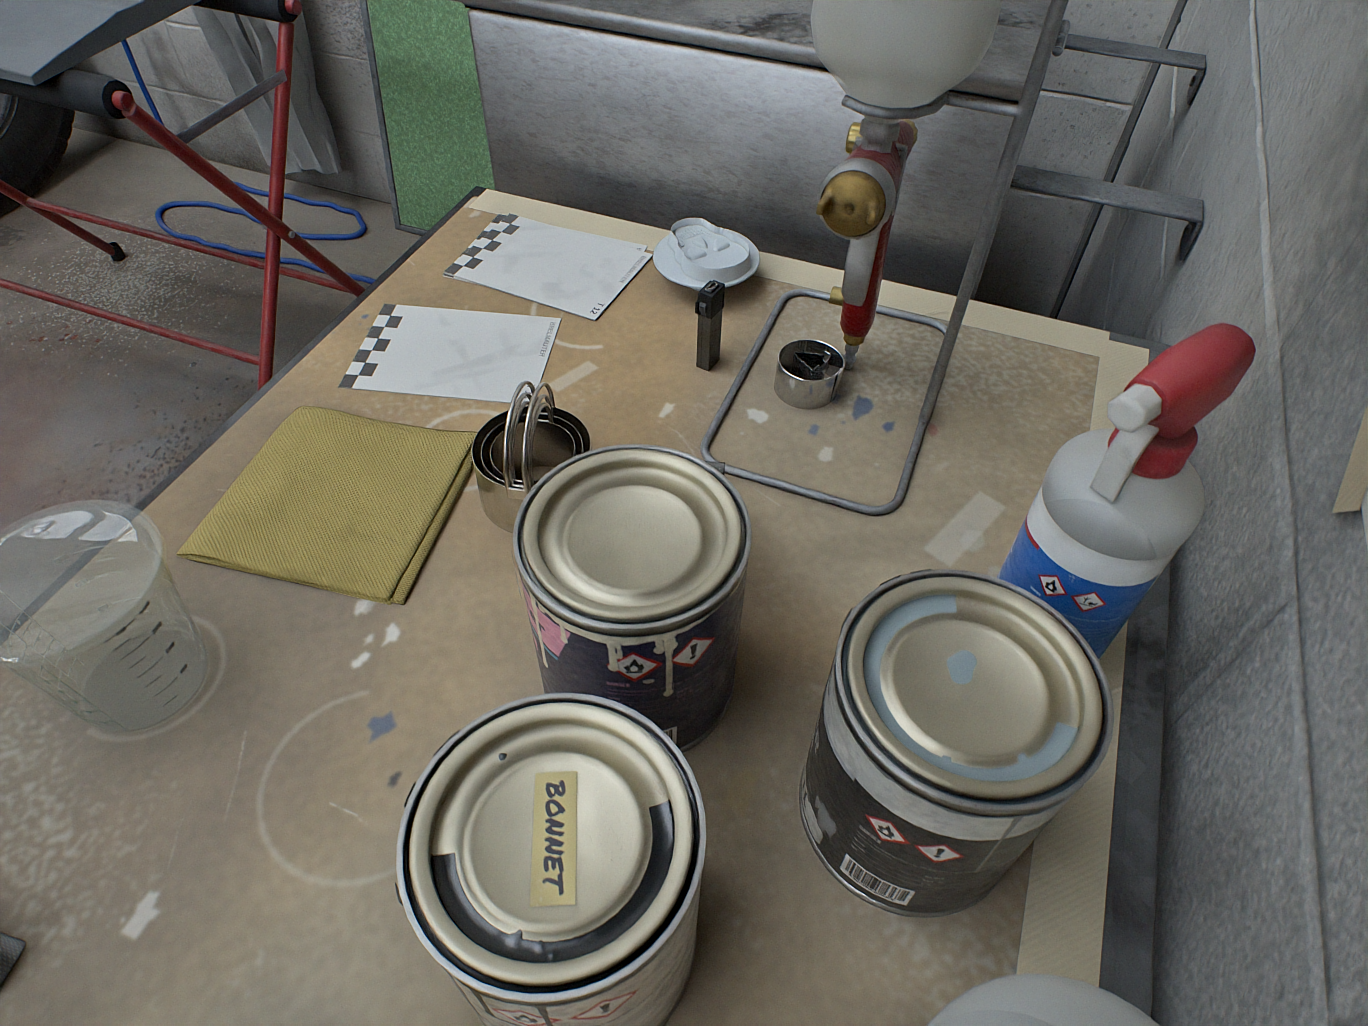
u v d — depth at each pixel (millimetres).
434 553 564
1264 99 749
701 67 744
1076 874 437
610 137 825
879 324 722
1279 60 740
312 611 534
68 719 487
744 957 411
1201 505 404
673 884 303
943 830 345
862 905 426
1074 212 1818
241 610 535
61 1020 392
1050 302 1978
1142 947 416
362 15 2078
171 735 481
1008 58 691
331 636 523
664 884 304
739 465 617
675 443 631
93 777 465
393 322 717
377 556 556
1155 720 493
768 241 840
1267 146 698
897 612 386
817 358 655
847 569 559
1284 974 338
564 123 833
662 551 408
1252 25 889
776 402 660
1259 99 777
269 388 666
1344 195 513
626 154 831
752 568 558
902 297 746
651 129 803
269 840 444
